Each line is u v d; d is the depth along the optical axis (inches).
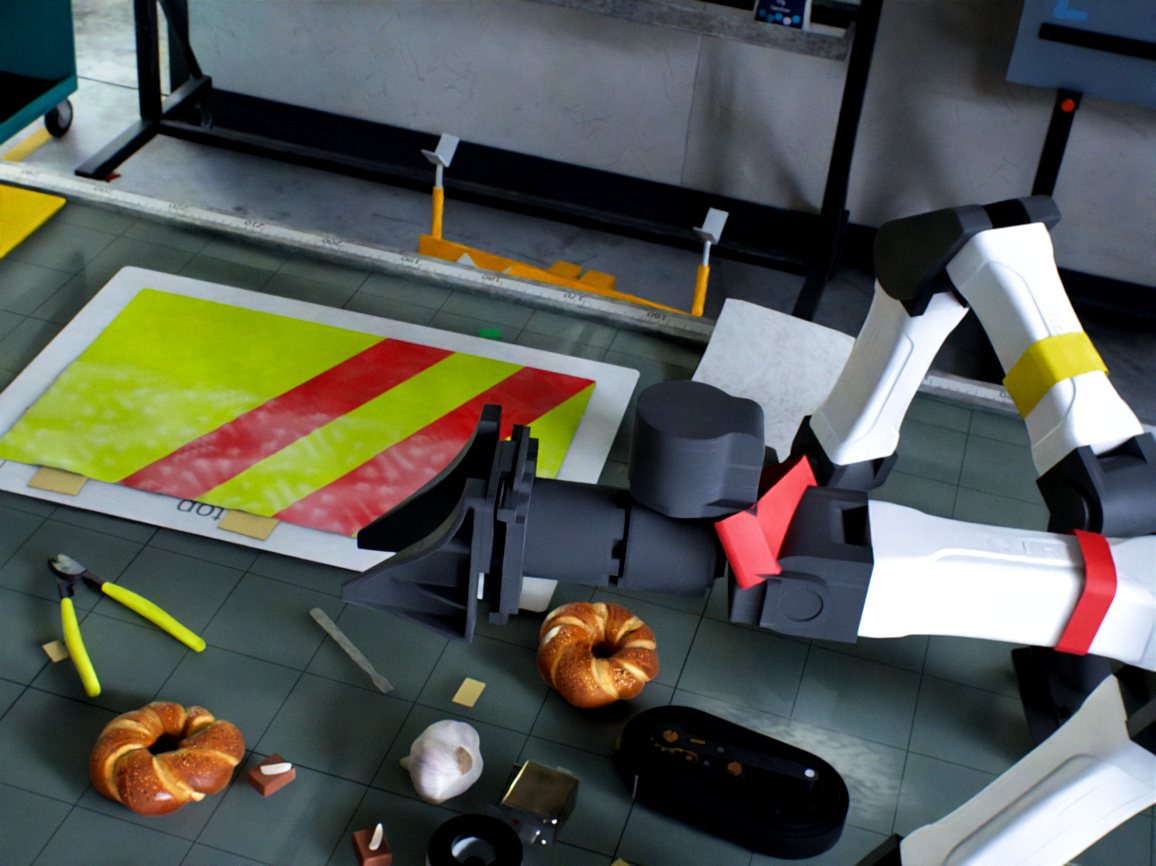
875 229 155.23
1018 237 50.53
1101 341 149.90
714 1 134.26
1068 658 50.60
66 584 58.99
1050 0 123.79
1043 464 49.04
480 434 38.78
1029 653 53.61
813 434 60.56
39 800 52.12
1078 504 47.52
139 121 155.18
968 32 143.71
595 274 114.32
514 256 153.55
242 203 157.41
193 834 51.54
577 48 154.73
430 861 49.06
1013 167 148.66
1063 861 41.85
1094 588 37.07
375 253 80.36
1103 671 50.16
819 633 38.05
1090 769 40.06
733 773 52.92
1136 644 37.68
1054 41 125.59
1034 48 126.41
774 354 73.10
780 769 53.19
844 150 137.55
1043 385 48.95
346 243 80.91
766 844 51.92
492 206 149.97
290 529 62.93
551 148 160.74
